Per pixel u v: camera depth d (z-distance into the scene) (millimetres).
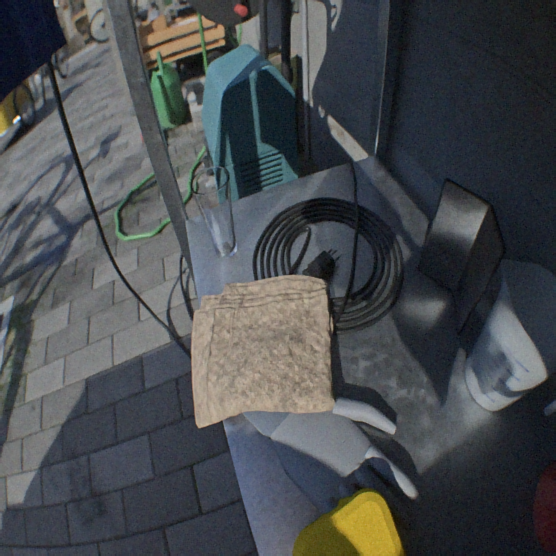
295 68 987
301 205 586
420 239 519
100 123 1784
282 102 687
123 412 672
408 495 285
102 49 4228
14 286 954
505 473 290
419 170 612
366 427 350
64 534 480
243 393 347
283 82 654
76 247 1041
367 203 580
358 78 720
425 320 427
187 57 2119
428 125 538
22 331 821
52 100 2738
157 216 1090
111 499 549
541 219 346
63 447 612
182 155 1332
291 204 590
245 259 516
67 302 888
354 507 250
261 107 675
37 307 880
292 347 380
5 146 2231
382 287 459
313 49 900
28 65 147
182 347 760
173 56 1752
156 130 450
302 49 978
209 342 412
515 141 354
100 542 490
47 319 846
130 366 746
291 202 593
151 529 521
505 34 295
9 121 1904
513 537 241
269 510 304
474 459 309
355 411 340
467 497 285
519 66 297
